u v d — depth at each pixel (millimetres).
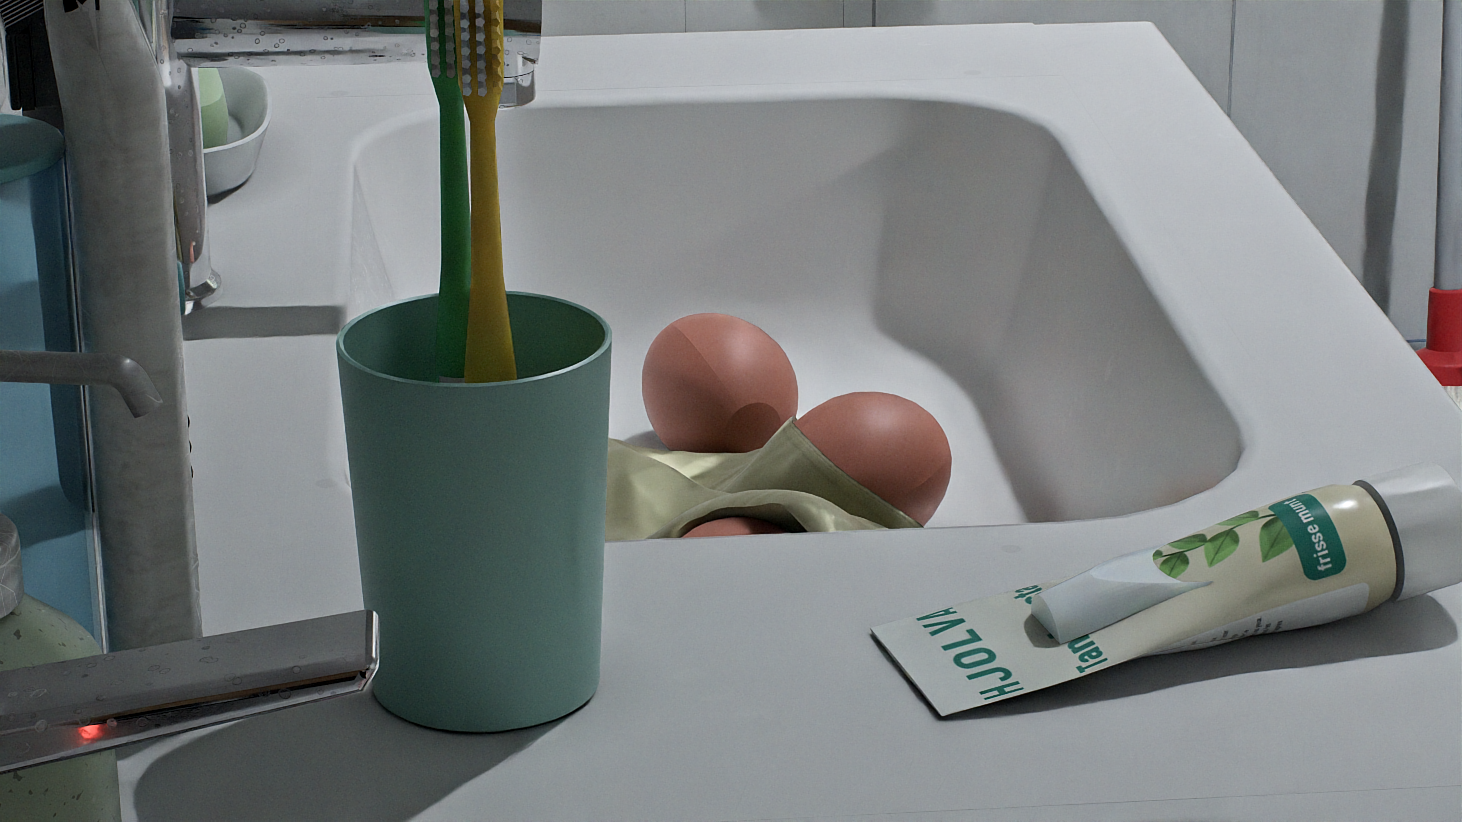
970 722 874
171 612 859
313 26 1137
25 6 942
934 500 1235
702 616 934
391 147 1372
